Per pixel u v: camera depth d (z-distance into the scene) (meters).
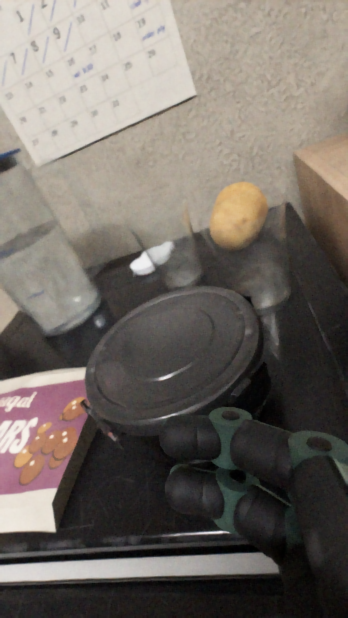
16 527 0.218
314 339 0.254
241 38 0.416
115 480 0.221
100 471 0.231
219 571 0.172
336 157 0.388
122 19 0.411
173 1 0.401
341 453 0.071
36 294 0.381
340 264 0.380
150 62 0.434
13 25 0.424
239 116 0.466
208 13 0.405
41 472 0.235
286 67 0.430
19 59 0.444
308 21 0.402
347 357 0.230
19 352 0.424
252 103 0.456
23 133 0.498
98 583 0.182
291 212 0.453
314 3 0.393
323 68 0.428
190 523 0.182
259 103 0.455
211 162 0.506
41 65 0.446
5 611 0.186
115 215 0.569
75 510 0.214
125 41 0.424
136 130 0.488
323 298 0.288
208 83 0.446
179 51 0.425
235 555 0.175
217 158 0.502
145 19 0.409
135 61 0.435
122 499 0.208
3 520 0.223
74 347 0.382
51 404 0.298
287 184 0.516
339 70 0.428
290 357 0.249
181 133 0.485
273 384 0.235
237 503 0.082
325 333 0.255
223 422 0.087
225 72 0.438
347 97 0.444
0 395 0.351
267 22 0.406
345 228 0.321
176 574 0.179
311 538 0.054
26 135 0.500
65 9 0.410
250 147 0.489
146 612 0.161
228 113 0.465
